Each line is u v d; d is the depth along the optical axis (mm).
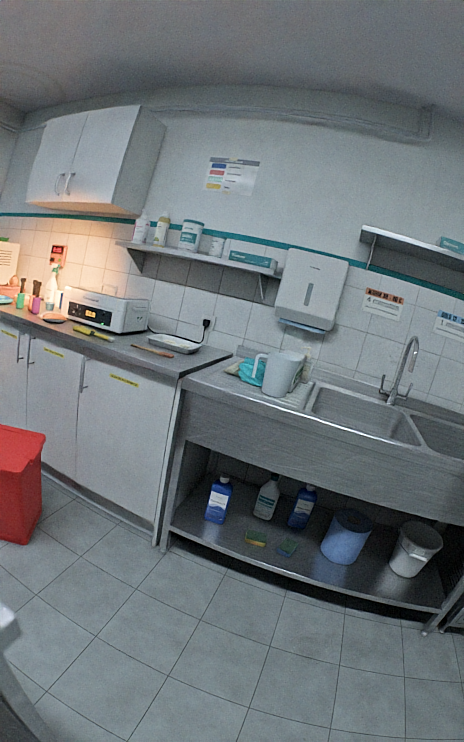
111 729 586
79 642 863
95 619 986
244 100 1562
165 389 1305
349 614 1276
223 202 1706
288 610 1265
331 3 765
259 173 1624
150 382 1320
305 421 1127
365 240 1495
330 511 1810
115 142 1495
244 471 1919
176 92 1656
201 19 986
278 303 1580
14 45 1048
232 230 1719
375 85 1246
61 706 601
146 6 890
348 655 1044
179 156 1727
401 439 1374
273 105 1527
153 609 1121
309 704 809
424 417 1492
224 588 1330
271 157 1590
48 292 1982
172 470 1340
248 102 1559
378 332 1591
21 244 2172
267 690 857
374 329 1594
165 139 1731
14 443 1232
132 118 1446
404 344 1562
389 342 1583
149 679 811
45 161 1648
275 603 1296
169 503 1376
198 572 1391
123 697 714
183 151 1715
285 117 1524
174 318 1887
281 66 1294
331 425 1104
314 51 1110
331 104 1441
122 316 1543
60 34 1036
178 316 1878
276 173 1600
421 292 1497
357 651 1066
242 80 1499
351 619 1246
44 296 2013
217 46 1195
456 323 1464
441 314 1480
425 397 1570
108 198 1557
